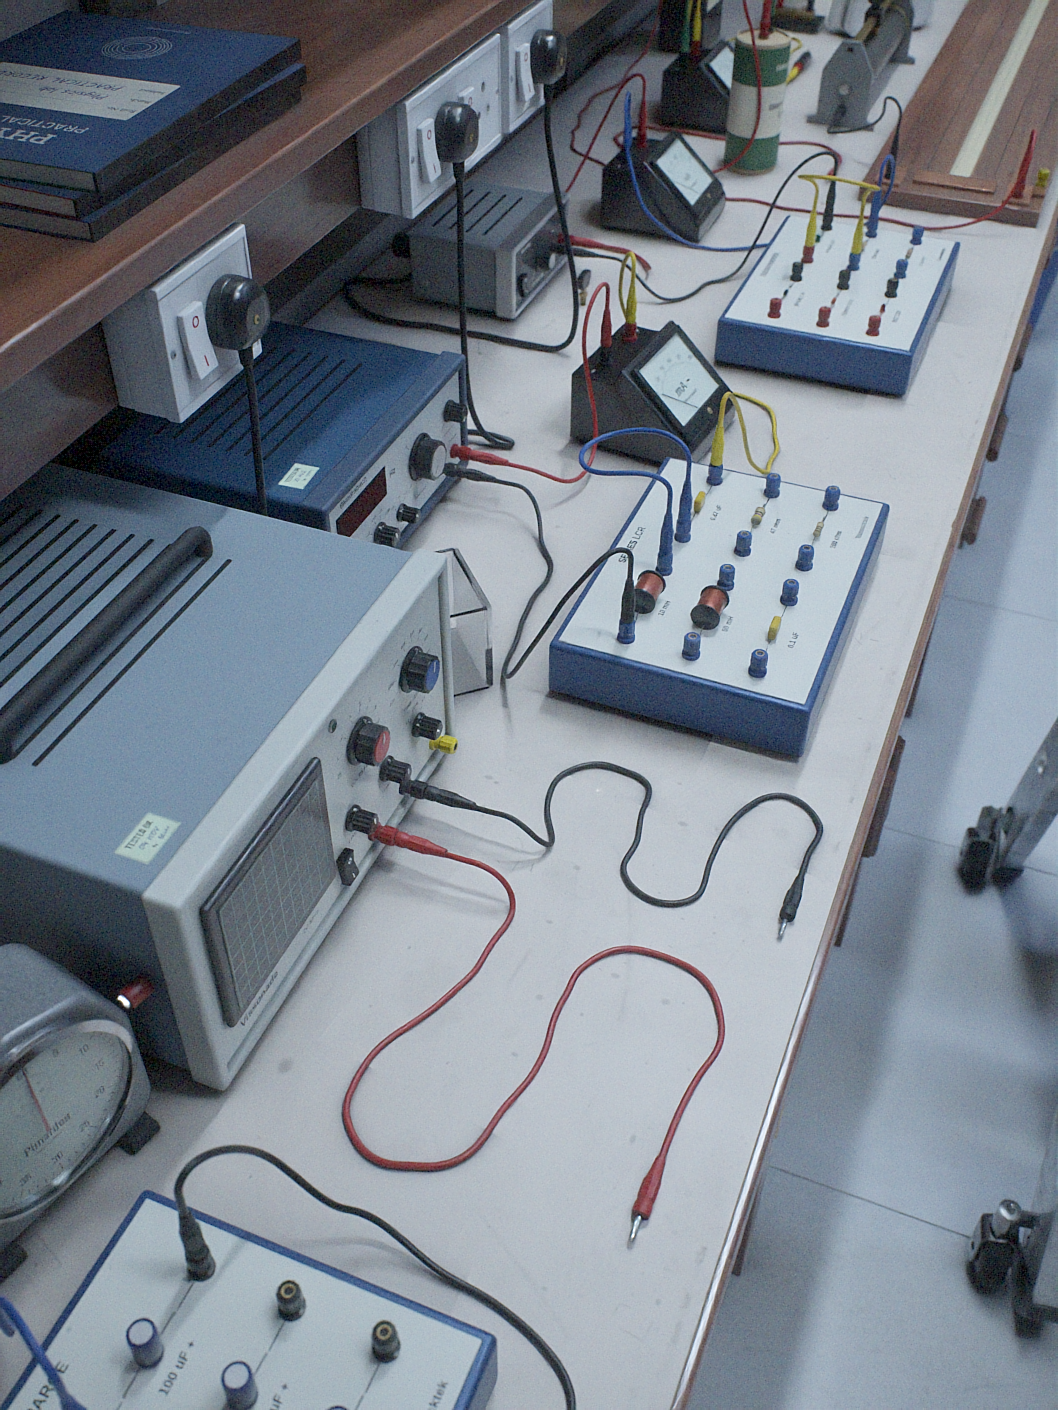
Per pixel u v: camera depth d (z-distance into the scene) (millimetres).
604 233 1624
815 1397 1476
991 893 1985
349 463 1049
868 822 935
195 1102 777
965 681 2324
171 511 919
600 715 1011
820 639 994
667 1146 749
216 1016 748
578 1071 791
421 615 875
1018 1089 1750
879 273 1428
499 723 1005
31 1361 624
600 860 908
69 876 694
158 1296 644
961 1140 1698
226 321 851
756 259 1571
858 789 955
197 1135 762
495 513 1201
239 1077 789
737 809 941
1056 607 2469
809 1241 1603
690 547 1077
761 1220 1622
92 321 756
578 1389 662
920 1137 1701
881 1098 1741
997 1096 1743
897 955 1905
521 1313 689
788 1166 1673
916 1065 1776
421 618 876
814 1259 1588
